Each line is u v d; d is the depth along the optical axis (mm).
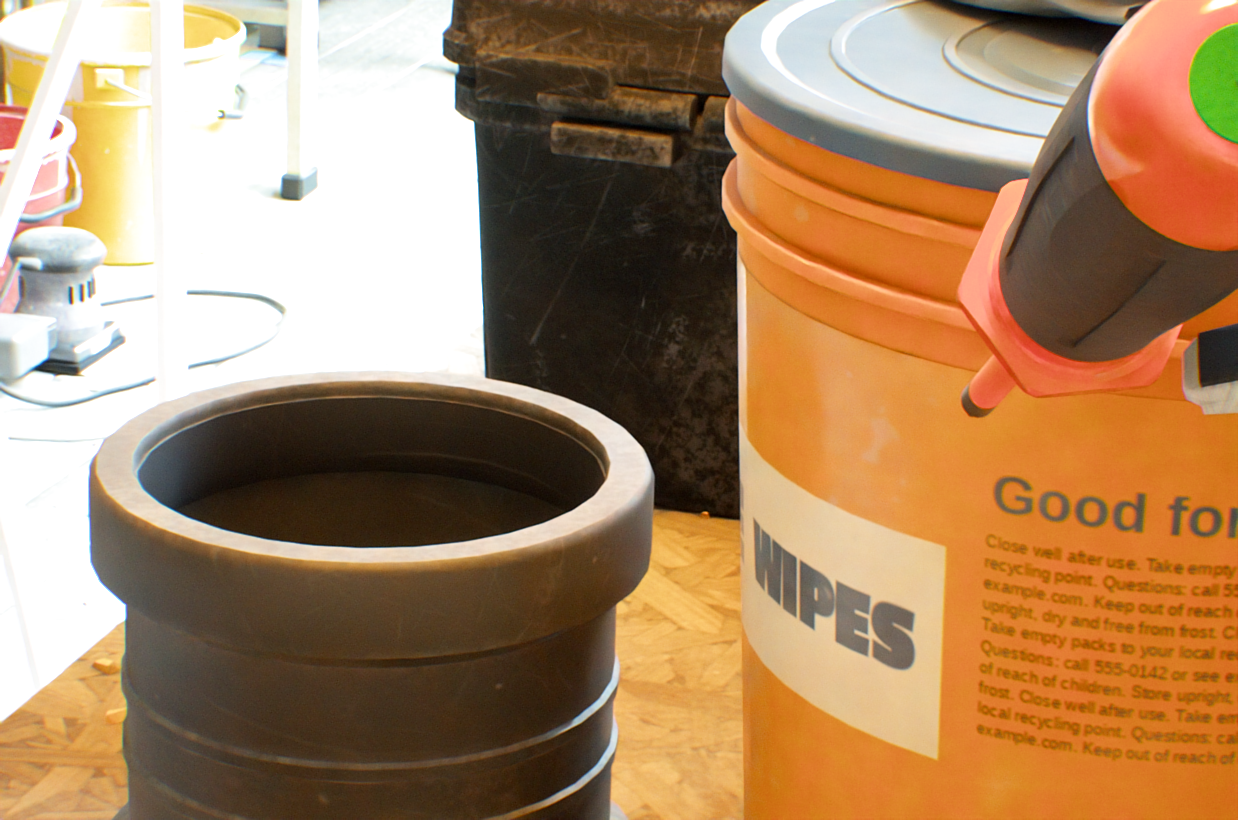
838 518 702
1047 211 425
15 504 2039
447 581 753
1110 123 388
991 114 682
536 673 783
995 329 484
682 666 1009
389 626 754
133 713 809
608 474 806
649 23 1061
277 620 755
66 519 3167
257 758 776
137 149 3840
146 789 804
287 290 3836
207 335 3680
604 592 783
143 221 3879
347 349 3648
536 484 854
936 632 692
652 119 1061
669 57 1062
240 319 3734
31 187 3665
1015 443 667
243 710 775
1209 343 438
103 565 787
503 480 861
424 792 778
